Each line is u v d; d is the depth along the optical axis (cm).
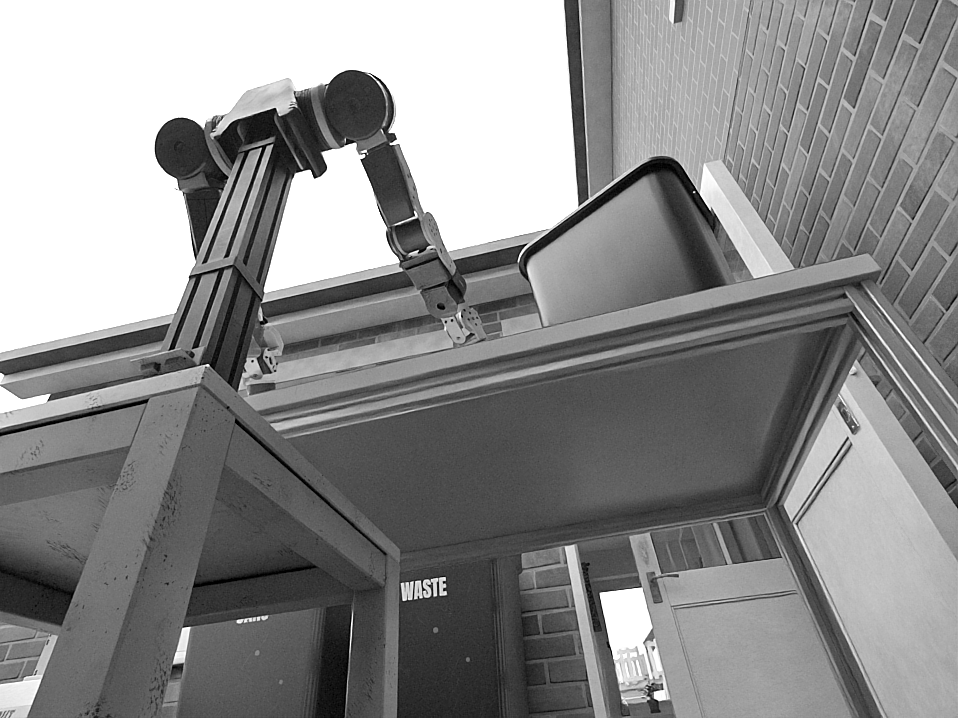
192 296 62.0
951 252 126.4
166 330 293.6
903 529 116.5
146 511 24.9
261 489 33.2
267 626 148.0
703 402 81.7
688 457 95.6
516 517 111.5
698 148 273.7
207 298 59.9
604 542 584.6
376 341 284.5
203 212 89.2
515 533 118.4
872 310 60.6
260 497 33.4
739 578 249.7
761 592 244.3
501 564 146.8
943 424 51.3
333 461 88.3
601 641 558.4
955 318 128.9
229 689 140.9
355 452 86.5
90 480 30.4
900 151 136.7
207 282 61.9
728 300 65.4
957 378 131.7
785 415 86.4
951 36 115.7
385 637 46.6
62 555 46.5
